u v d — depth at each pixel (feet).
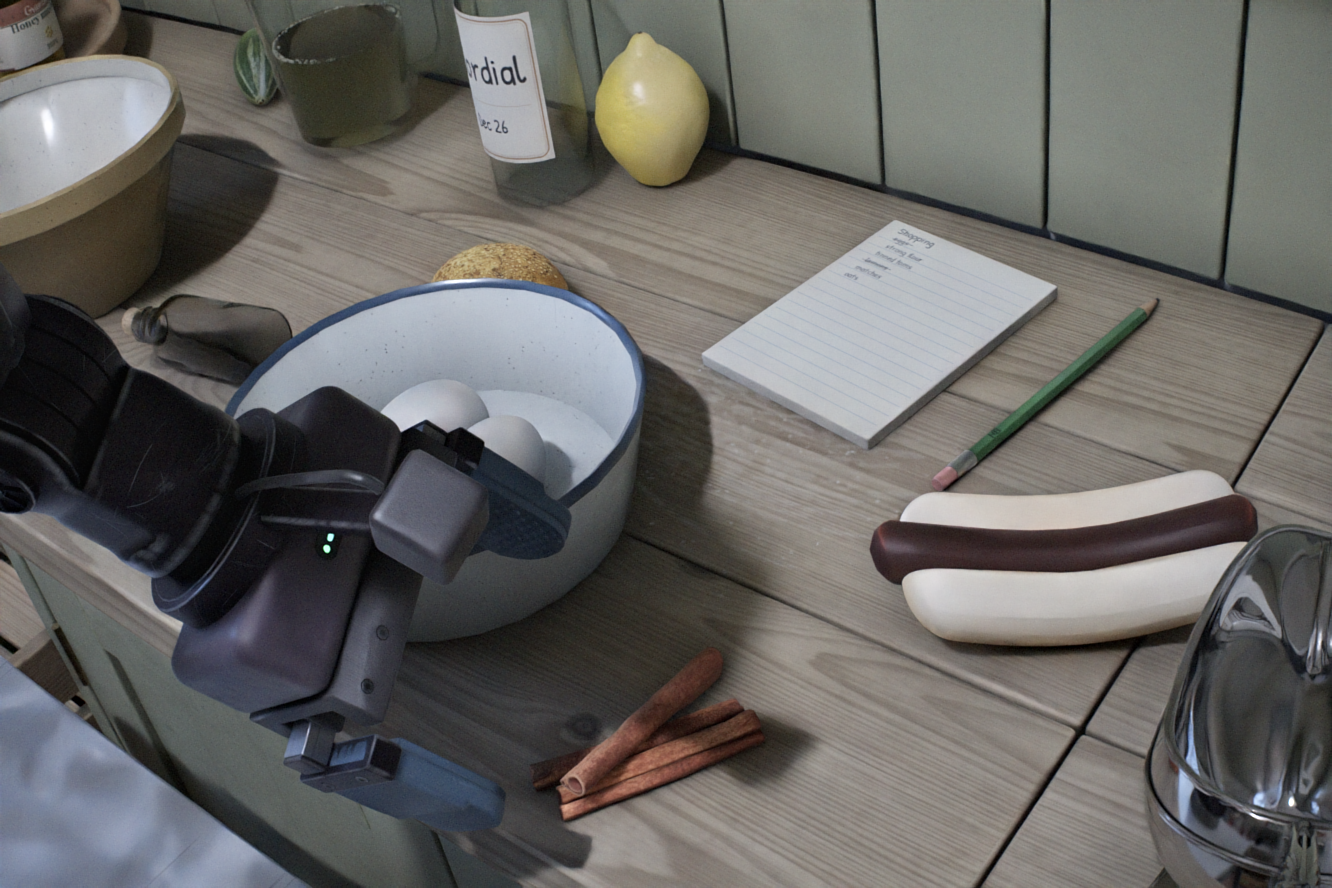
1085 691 1.839
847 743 1.829
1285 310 2.366
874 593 2.014
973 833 1.704
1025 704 1.844
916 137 2.663
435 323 2.376
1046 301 2.443
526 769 1.860
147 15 4.074
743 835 1.745
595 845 1.760
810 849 1.718
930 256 2.558
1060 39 2.361
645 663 1.971
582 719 1.911
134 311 2.629
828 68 2.694
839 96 2.717
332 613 1.477
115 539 1.440
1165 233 2.449
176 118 2.708
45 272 2.618
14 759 2.317
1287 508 2.037
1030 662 1.887
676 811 1.784
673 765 1.810
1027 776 1.754
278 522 1.404
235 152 3.248
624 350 2.183
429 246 2.829
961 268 2.520
